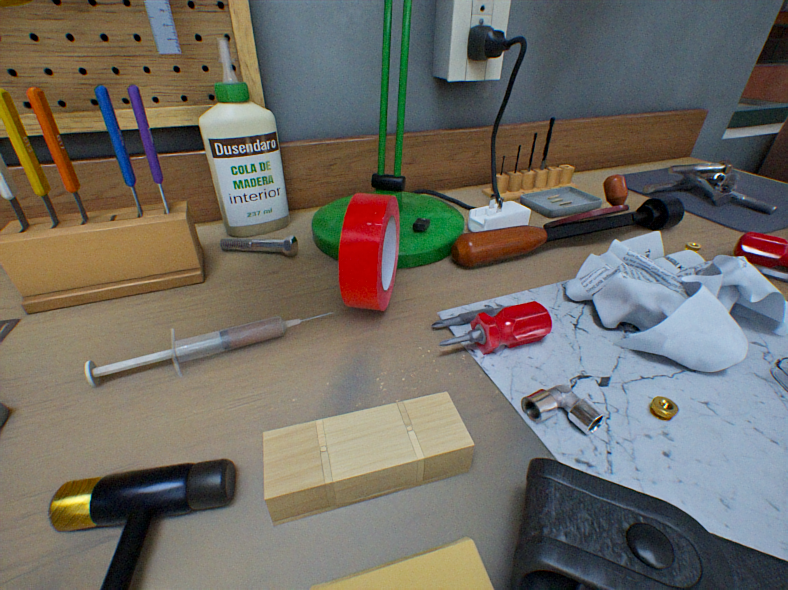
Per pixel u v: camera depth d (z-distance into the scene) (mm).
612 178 430
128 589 155
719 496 198
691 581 129
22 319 312
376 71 469
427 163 537
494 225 431
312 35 426
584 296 324
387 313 324
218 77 394
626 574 131
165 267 346
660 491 200
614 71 594
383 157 407
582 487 155
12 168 376
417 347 290
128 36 354
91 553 175
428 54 481
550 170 560
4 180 286
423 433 200
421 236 388
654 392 254
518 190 550
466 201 534
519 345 288
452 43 442
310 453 190
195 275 351
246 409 241
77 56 348
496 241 373
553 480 158
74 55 347
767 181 608
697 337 252
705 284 272
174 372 266
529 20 506
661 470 209
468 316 306
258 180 411
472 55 448
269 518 188
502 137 560
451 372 269
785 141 750
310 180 489
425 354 284
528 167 544
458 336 274
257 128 387
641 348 276
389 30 361
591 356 282
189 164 430
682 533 141
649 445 222
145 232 325
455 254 376
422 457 189
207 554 175
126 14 346
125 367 256
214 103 404
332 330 305
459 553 153
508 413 241
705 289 251
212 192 453
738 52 668
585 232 417
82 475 205
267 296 342
